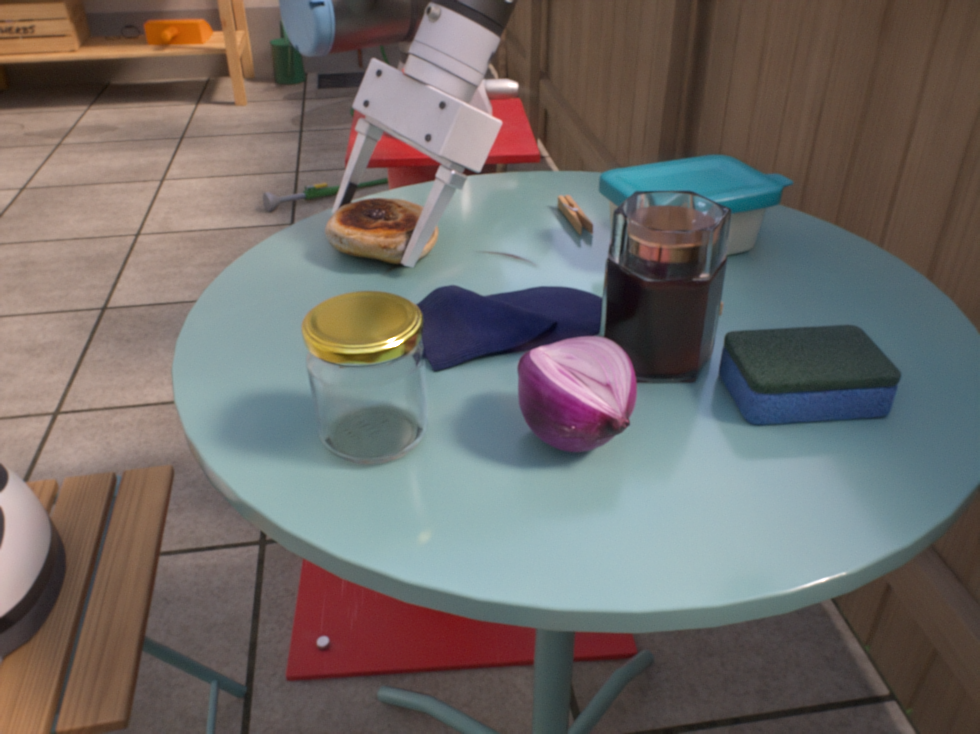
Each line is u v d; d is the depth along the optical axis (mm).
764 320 638
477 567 433
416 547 445
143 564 795
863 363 529
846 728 1145
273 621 1303
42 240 2473
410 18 909
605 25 2187
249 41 3910
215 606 1329
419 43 664
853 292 675
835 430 526
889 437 520
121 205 2690
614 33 2119
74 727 655
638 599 415
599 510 467
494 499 475
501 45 1460
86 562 798
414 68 667
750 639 1269
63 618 742
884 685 1201
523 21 3209
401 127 679
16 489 755
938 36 957
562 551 442
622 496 477
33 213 2641
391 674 1222
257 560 1410
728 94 1504
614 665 1232
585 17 2358
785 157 1317
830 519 460
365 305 488
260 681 1213
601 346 503
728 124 1510
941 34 944
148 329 2043
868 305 657
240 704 1182
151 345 1981
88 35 3683
